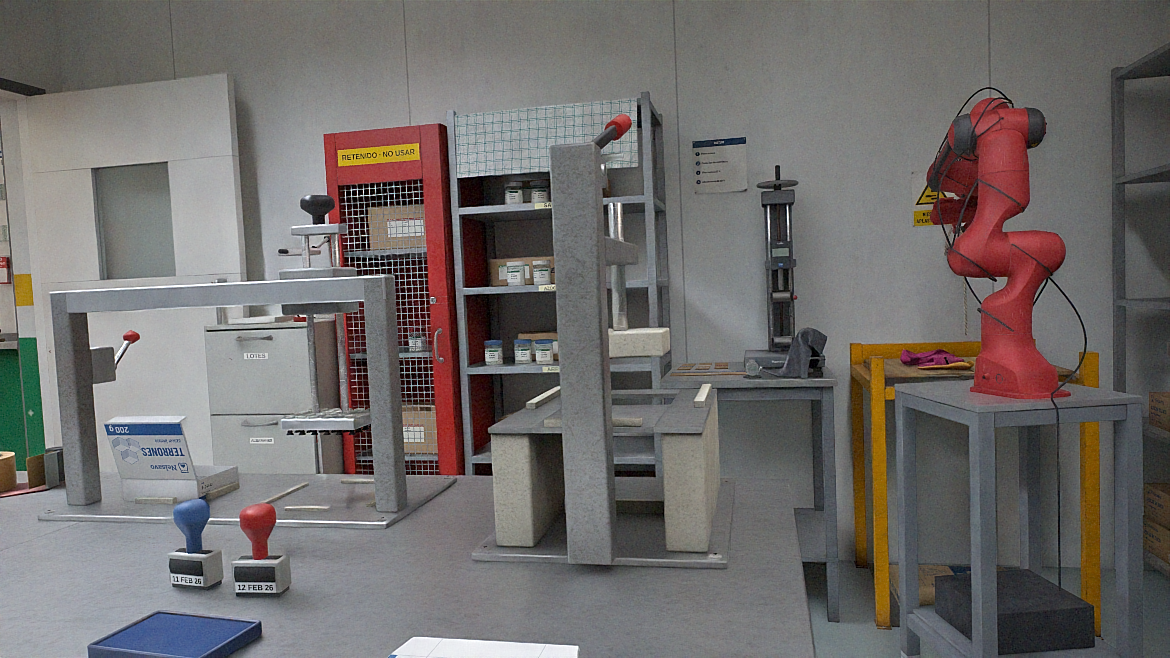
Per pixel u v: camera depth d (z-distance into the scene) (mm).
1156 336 2773
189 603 710
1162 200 2742
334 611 678
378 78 3337
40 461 1187
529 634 616
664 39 3071
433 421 2987
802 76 2971
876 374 2409
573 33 3146
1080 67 2770
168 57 3547
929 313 2928
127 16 3579
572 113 2755
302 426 1007
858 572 2919
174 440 1022
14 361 3837
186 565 741
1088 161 2783
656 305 2741
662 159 3071
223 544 879
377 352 940
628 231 3150
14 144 3576
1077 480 2857
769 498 968
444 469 2898
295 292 958
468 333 3042
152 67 3568
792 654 564
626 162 2723
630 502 901
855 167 2951
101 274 3470
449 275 2872
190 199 3337
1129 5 2725
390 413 941
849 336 2994
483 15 3221
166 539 907
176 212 3355
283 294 962
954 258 1886
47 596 743
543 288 2826
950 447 2942
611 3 3107
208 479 1059
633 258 922
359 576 760
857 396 2933
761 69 3001
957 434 2934
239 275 3310
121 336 3455
